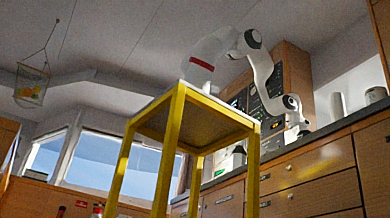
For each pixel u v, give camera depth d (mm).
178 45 2480
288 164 1325
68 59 2796
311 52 2345
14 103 3204
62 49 2694
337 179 1089
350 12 2024
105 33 2474
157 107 1145
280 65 2175
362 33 1977
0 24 2529
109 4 2232
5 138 1411
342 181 1069
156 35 2422
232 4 2099
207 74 1360
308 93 2134
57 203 2439
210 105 1108
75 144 2885
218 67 2627
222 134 1327
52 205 2416
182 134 1363
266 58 1699
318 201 1126
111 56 2692
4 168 1570
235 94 2599
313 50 2329
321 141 1212
